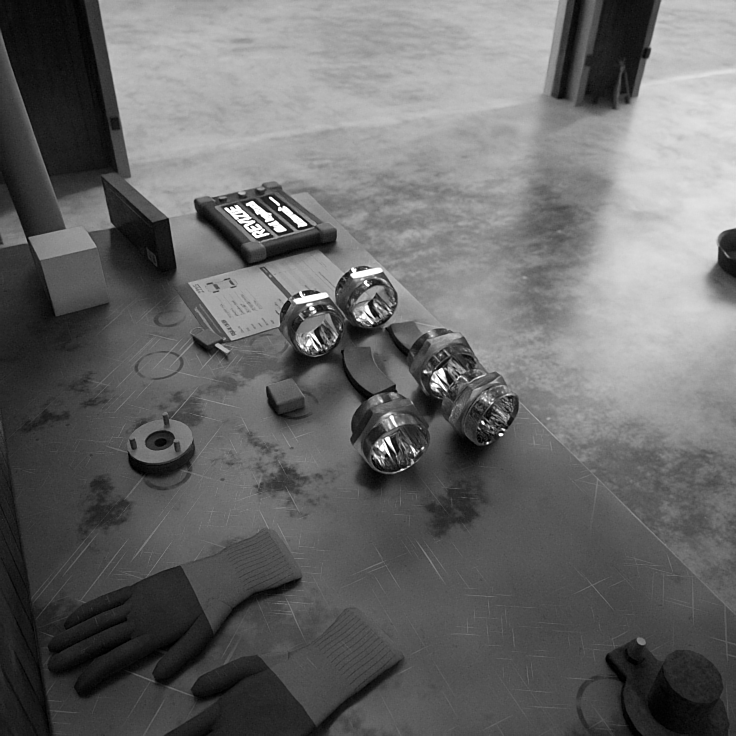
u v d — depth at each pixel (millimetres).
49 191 1303
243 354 1169
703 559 1981
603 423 2414
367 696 724
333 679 719
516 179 4001
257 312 1265
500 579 838
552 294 3053
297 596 814
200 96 5005
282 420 1046
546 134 4573
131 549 860
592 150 4374
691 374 2637
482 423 1032
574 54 4964
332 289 1331
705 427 2410
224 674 721
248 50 5970
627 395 2533
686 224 3608
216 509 911
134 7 7116
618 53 5162
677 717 677
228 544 869
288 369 1141
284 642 769
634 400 2512
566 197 3829
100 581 823
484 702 722
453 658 759
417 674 744
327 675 723
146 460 948
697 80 5591
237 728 675
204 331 1199
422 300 2992
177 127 4517
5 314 1244
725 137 4606
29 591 812
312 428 1034
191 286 1328
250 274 1367
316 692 705
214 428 1029
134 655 736
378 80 5397
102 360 1148
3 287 1312
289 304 1143
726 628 794
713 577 1934
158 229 1315
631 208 3740
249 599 809
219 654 756
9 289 1307
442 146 4368
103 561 845
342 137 4448
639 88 5193
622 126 4724
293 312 1121
